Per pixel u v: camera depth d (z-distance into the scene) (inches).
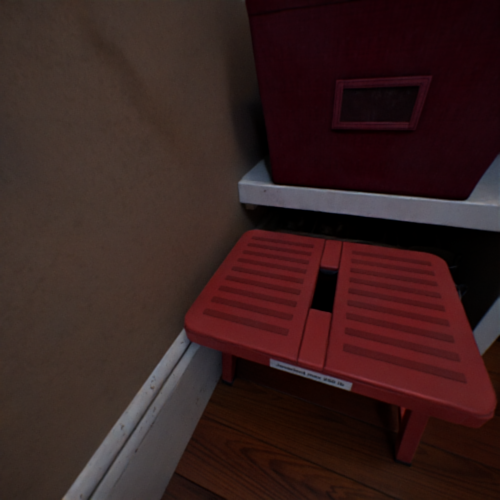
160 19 9.42
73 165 7.41
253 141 19.52
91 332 8.94
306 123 13.88
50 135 6.73
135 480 11.71
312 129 13.96
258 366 20.08
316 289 26.47
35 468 7.90
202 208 14.34
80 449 9.36
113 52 7.96
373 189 15.04
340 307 12.15
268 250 16.25
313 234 25.45
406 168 13.62
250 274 14.48
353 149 13.86
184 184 12.44
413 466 14.65
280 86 13.02
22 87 6.02
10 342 6.69
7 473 7.17
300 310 12.15
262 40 11.95
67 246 7.65
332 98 12.56
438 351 10.03
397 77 11.00
